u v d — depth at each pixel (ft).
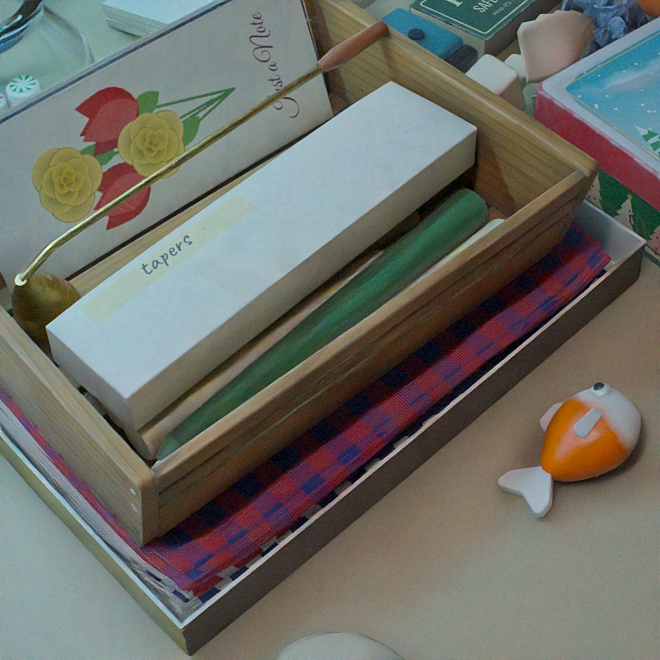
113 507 1.656
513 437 1.870
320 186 1.858
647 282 2.066
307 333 1.779
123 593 1.713
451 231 1.901
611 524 1.766
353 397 1.836
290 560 1.696
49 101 1.850
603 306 2.016
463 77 1.947
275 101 1.933
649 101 2.082
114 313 1.704
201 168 2.068
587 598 1.690
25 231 1.897
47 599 1.708
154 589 1.710
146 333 1.679
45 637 1.669
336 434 1.795
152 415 1.679
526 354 1.887
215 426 1.532
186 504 1.640
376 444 1.789
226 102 2.055
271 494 1.731
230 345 1.734
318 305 1.851
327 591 1.710
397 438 1.833
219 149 2.078
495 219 1.944
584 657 1.632
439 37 2.355
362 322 1.634
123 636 1.670
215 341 1.698
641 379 1.934
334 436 1.793
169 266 1.759
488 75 2.198
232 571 1.680
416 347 1.854
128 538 1.693
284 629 1.673
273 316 1.780
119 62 1.904
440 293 1.742
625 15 2.421
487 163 1.995
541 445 1.859
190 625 1.587
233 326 1.713
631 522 1.767
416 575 1.723
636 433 1.763
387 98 1.989
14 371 1.685
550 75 2.208
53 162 1.889
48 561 1.748
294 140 2.184
